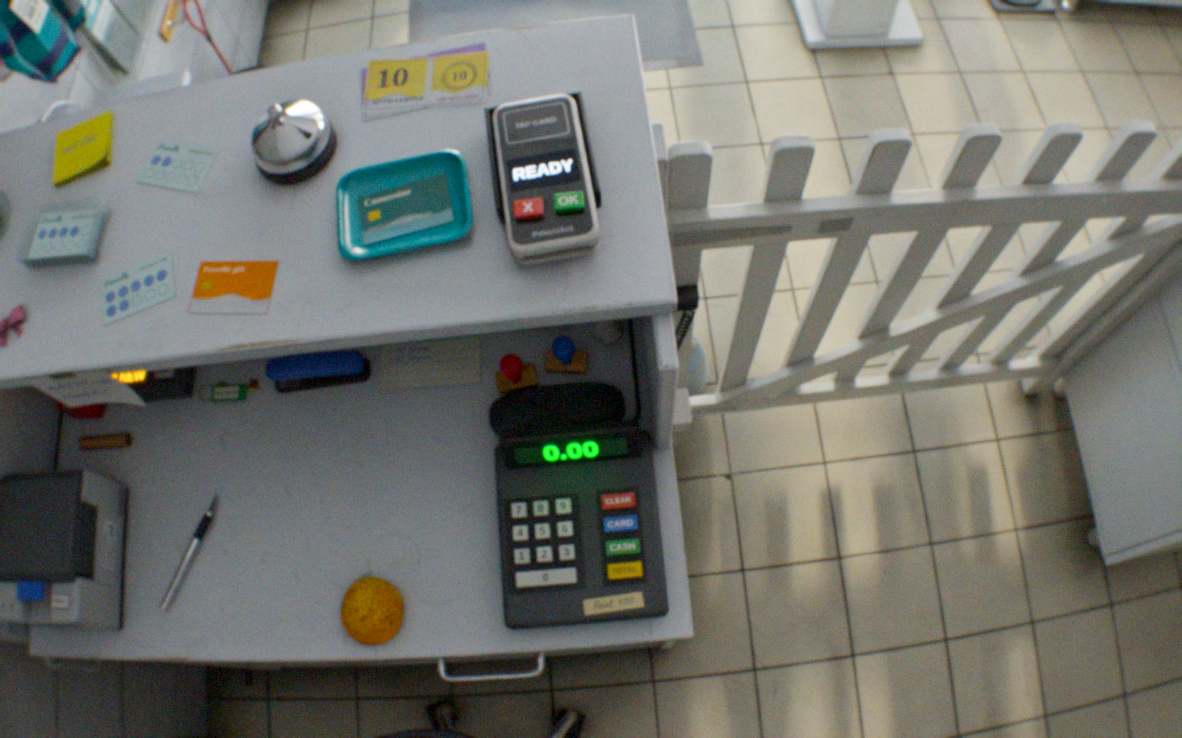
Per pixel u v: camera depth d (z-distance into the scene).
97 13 1.386
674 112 2.094
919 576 1.634
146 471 0.983
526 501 0.901
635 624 0.881
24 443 0.941
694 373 1.692
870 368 1.808
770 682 1.583
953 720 1.518
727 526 1.706
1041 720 1.495
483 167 0.767
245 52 2.193
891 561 1.651
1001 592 1.604
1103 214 0.993
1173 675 1.490
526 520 0.894
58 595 0.817
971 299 1.259
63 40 0.901
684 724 1.565
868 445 1.745
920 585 1.627
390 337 0.722
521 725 1.586
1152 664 1.506
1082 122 2.018
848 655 1.589
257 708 1.623
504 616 0.862
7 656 1.035
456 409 0.985
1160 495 1.291
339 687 1.633
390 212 0.751
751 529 1.700
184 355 0.720
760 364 1.830
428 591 0.909
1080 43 2.122
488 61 0.812
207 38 1.861
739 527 1.704
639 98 0.785
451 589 0.908
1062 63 2.096
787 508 1.710
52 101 1.284
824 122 2.056
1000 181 1.962
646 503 0.892
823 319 1.308
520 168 0.711
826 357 1.439
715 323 1.873
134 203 0.789
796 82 2.109
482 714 1.598
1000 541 1.643
